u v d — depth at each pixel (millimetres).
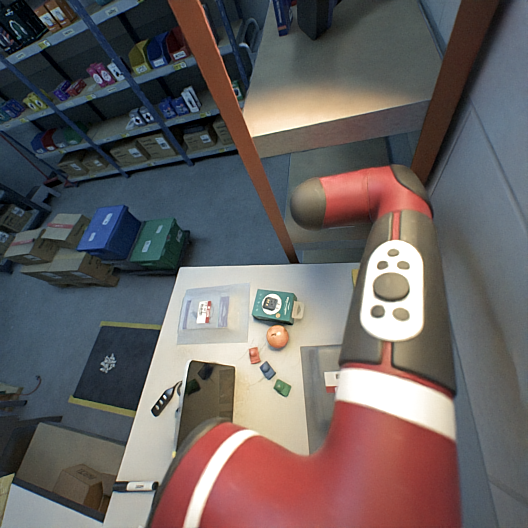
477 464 334
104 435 1636
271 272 807
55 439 1527
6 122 2564
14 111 2493
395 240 253
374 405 170
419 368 173
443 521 134
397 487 141
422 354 179
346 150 852
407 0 473
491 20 273
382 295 210
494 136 274
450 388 174
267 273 809
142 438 683
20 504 701
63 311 2323
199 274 895
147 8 1893
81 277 2110
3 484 743
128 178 3107
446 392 174
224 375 622
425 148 398
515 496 260
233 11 1853
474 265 325
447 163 394
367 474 149
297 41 533
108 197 3039
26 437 1809
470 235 332
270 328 675
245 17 1876
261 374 667
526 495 244
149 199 2752
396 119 362
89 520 628
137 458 663
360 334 208
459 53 283
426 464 146
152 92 2488
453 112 342
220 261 2028
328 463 169
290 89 452
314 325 685
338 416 187
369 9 502
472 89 315
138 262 1884
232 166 2574
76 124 2688
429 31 408
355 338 210
